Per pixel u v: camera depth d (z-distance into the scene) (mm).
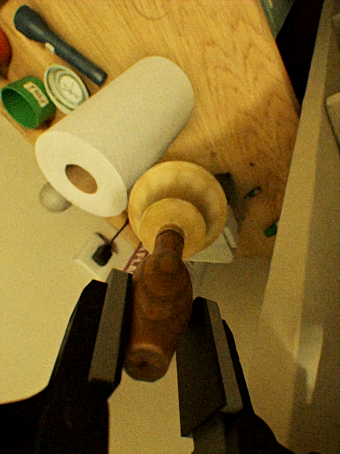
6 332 501
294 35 1027
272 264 164
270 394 115
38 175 591
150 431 510
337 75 412
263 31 330
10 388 492
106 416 51
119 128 291
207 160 506
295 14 981
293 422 106
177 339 76
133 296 83
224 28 343
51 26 433
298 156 231
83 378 59
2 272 511
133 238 741
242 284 633
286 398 110
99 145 269
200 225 165
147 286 84
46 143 289
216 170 515
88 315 72
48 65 491
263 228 579
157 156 352
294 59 1081
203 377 77
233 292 632
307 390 122
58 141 278
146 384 591
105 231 698
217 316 91
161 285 84
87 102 313
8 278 517
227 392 69
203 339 84
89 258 619
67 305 593
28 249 552
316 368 136
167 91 364
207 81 400
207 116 441
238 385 78
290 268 154
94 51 436
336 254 211
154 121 333
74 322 69
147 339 68
